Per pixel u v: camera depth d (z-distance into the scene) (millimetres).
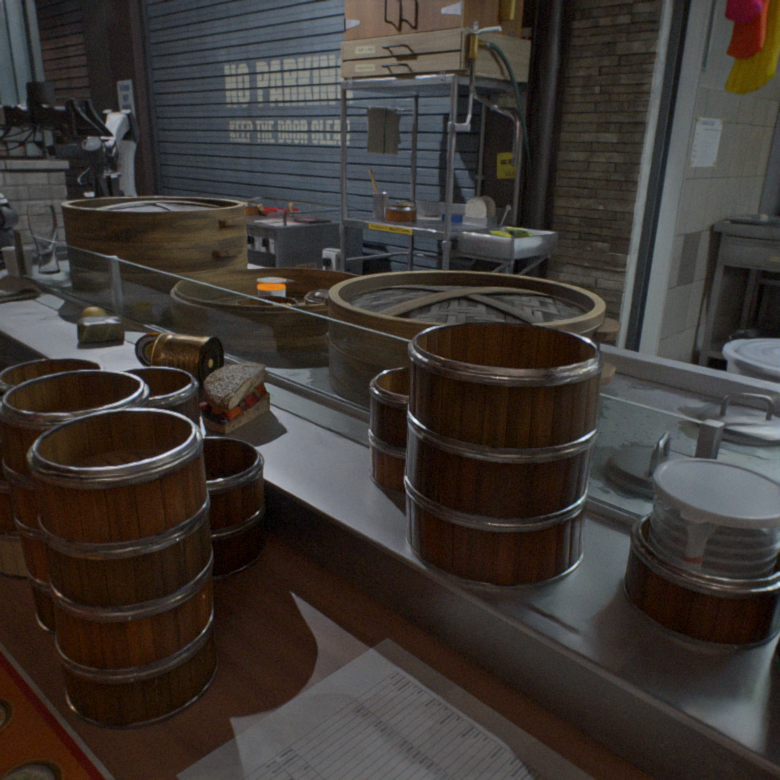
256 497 786
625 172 2519
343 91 2770
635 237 2586
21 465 615
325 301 1220
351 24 2670
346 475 850
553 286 1270
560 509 628
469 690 628
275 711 599
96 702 569
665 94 2437
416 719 594
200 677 607
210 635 618
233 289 1684
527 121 2714
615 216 2585
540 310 1114
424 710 604
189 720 588
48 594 661
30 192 3719
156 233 1622
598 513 772
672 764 518
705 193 3377
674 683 531
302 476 844
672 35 2377
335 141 3657
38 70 3646
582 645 569
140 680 562
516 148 2475
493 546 624
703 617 563
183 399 831
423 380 621
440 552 651
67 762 544
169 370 909
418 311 1080
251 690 622
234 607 731
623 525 749
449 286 1299
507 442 590
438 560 656
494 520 615
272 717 592
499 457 593
